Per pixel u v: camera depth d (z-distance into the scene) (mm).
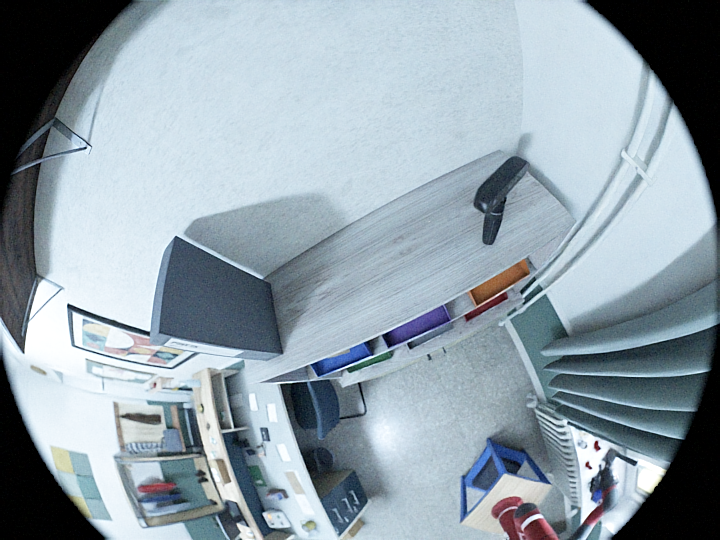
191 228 443
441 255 499
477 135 473
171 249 368
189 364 1222
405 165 520
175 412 2306
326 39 206
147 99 155
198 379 1366
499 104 380
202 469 2005
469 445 1328
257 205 479
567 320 681
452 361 1680
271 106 294
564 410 561
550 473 818
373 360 1118
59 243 184
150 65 103
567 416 506
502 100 368
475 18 159
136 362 890
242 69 208
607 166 228
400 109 374
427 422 1558
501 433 1256
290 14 143
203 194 387
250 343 483
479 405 1441
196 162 319
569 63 127
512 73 286
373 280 549
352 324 528
